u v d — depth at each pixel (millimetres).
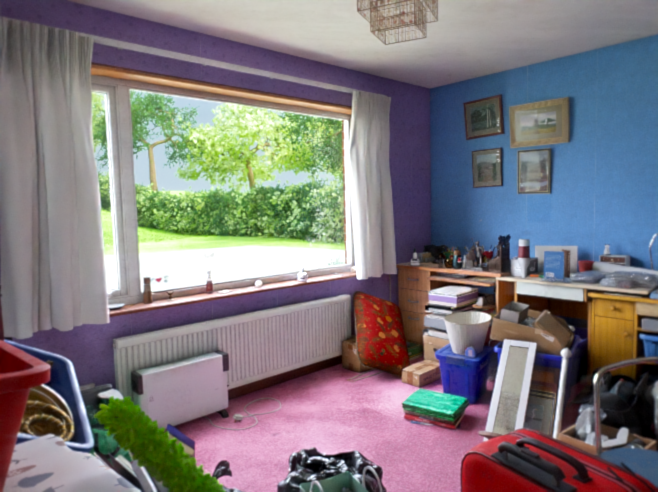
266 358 3391
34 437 996
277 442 2684
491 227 4308
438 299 3691
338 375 3727
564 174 3815
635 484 1110
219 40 3148
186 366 2866
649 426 2657
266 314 3373
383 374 3723
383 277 4339
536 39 3343
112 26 2702
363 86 4060
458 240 4567
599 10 2861
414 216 4600
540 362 2826
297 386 3519
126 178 2918
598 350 3211
